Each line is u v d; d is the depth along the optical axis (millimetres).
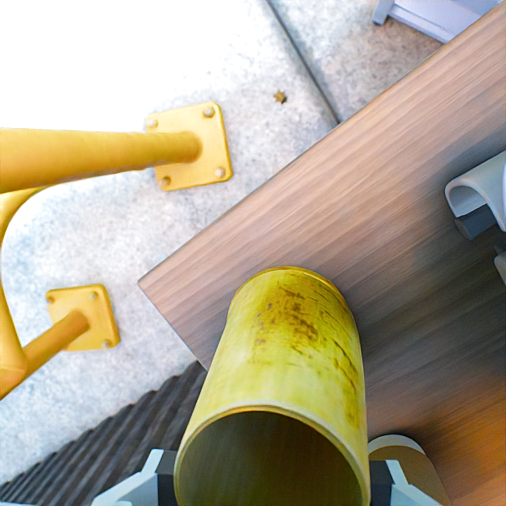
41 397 1526
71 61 1212
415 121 225
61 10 1181
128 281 1349
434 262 241
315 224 247
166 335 1372
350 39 1076
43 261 1386
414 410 265
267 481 186
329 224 246
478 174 165
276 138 1167
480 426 260
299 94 1129
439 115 222
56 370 1484
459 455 267
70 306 1370
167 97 1190
